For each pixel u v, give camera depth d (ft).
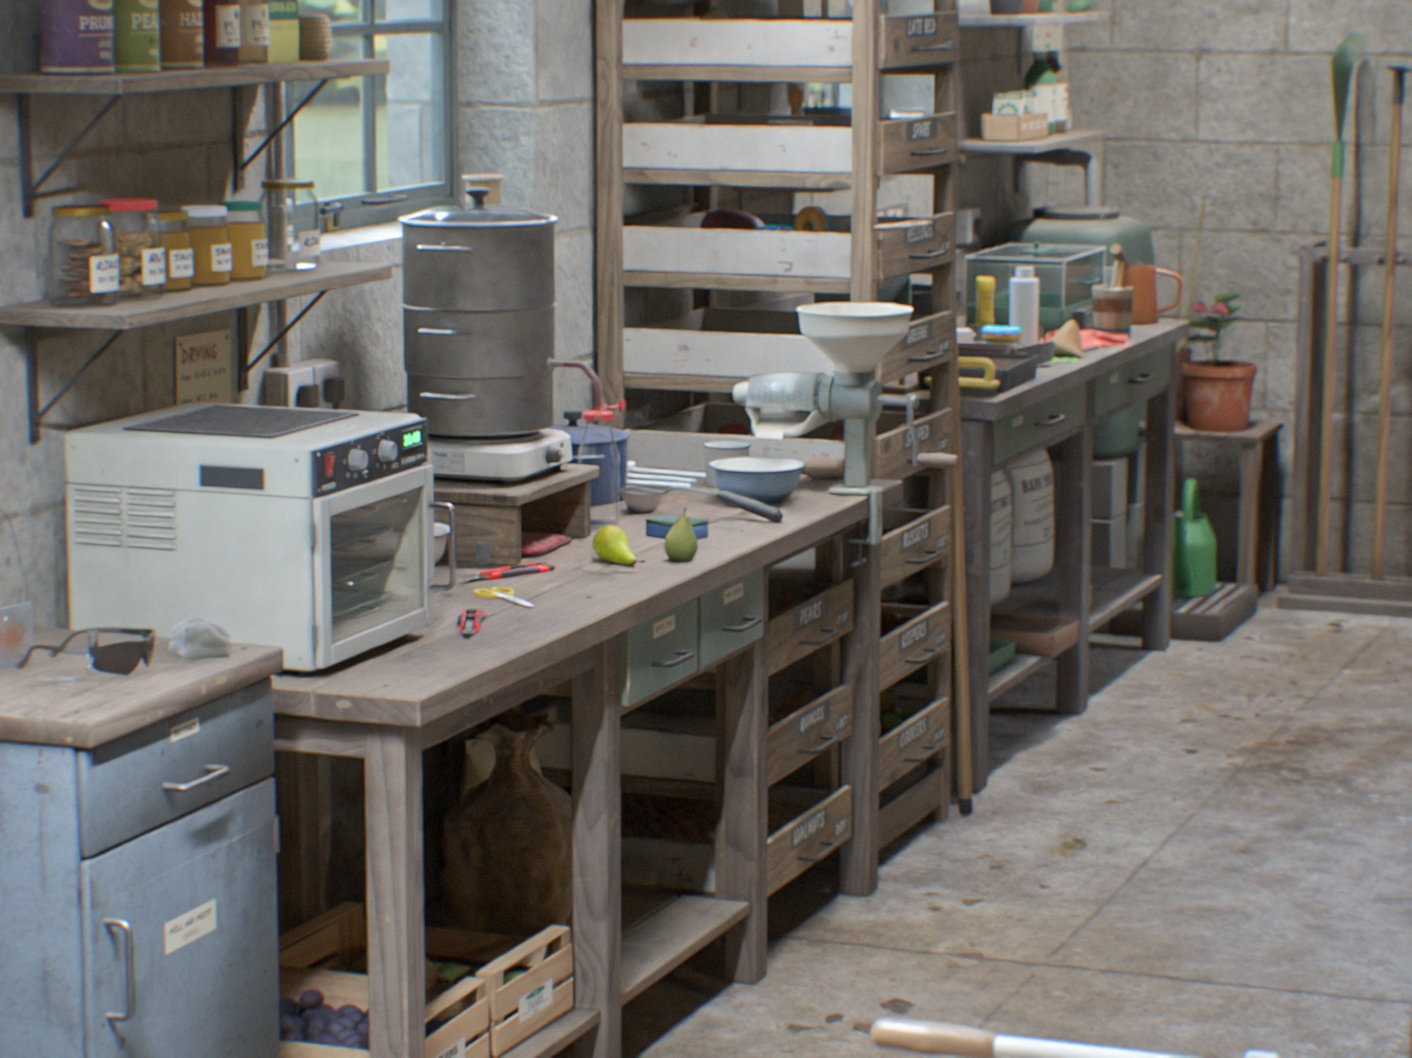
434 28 21.353
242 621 15.931
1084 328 28.502
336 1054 16.333
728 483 20.729
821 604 21.104
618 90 22.268
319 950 18.246
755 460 21.159
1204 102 32.445
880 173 21.809
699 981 20.288
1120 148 32.797
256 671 15.073
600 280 22.458
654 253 22.451
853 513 20.949
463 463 18.932
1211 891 22.228
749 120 23.649
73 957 14.048
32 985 14.139
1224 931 21.327
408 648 16.588
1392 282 31.311
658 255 22.443
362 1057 16.288
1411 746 26.257
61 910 14.034
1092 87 32.805
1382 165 31.942
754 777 20.014
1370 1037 19.257
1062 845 23.361
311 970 17.572
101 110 16.824
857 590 21.792
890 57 21.826
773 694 21.903
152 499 16.005
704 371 22.450
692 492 21.370
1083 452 26.963
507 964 17.348
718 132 22.169
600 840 17.971
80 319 15.847
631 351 22.612
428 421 19.008
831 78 21.831
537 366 19.007
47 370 16.512
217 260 16.963
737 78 22.055
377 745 15.701
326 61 17.795
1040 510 29.075
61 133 16.501
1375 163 31.962
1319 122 32.089
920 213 28.927
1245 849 23.262
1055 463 30.482
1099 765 25.641
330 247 19.220
